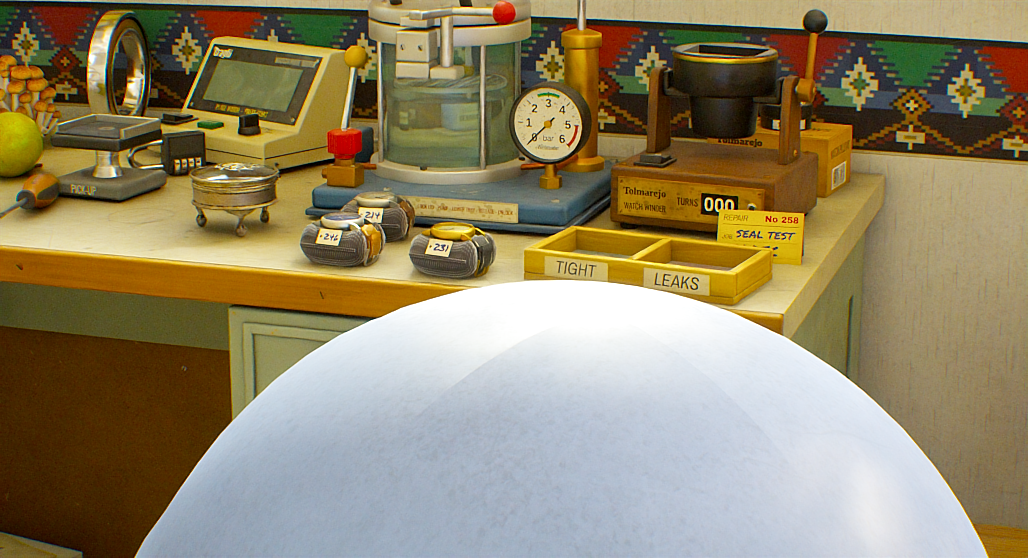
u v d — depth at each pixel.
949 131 2.055
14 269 1.764
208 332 2.362
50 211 1.911
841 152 2.000
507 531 0.758
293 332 1.686
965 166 2.058
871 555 0.790
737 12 2.099
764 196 1.760
